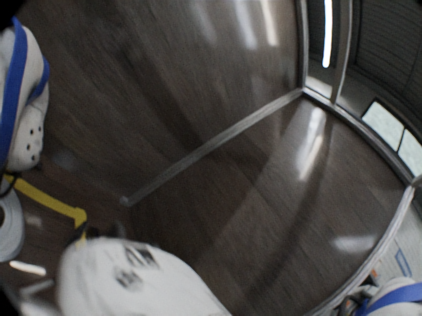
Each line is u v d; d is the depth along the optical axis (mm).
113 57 208
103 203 405
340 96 1737
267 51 384
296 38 375
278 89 540
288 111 563
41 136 83
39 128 75
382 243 187
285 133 511
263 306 245
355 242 249
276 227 361
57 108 185
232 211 424
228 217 417
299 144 470
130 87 284
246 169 483
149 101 339
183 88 364
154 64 276
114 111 299
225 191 465
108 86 248
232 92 453
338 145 416
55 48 94
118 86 264
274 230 358
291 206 377
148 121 378
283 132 515
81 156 309
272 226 366
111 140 346
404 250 437
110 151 365
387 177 283
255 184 447
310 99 562
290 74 506
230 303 273
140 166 471
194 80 362
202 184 502
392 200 240
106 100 267
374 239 221
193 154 556
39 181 170
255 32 316
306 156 439
